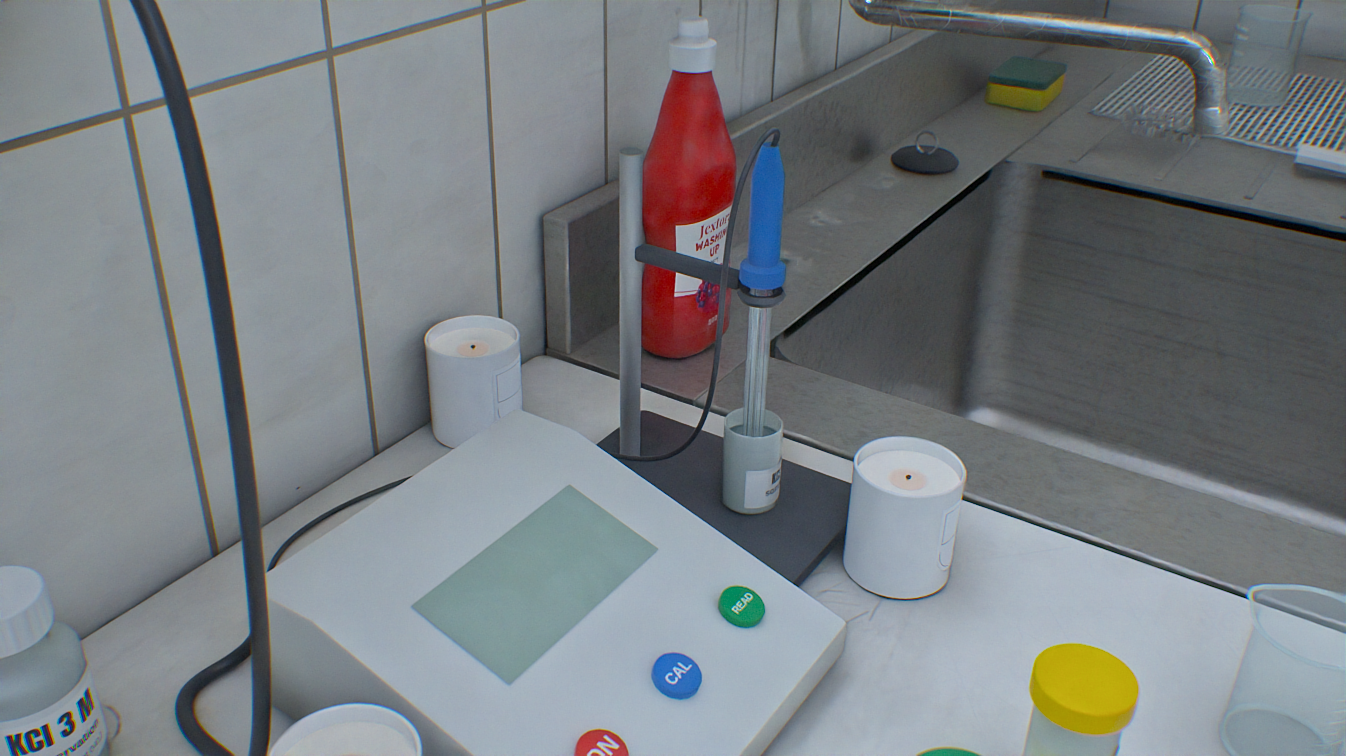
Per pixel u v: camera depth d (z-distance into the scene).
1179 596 0.652
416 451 0.757
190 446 0.637
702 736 0.519
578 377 0.839
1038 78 1.367
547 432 0.638
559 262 0.833
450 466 0.609
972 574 0.664
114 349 0.582
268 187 0.631
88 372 0.573
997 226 1.258
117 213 0.562
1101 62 1.548
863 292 1.020
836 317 0.986
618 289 0.894
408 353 0.759
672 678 0.533
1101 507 0.720
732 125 0.992
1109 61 1.552
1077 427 1.317
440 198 0.743
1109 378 1.276
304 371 0.689
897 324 1.113
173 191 0.584
